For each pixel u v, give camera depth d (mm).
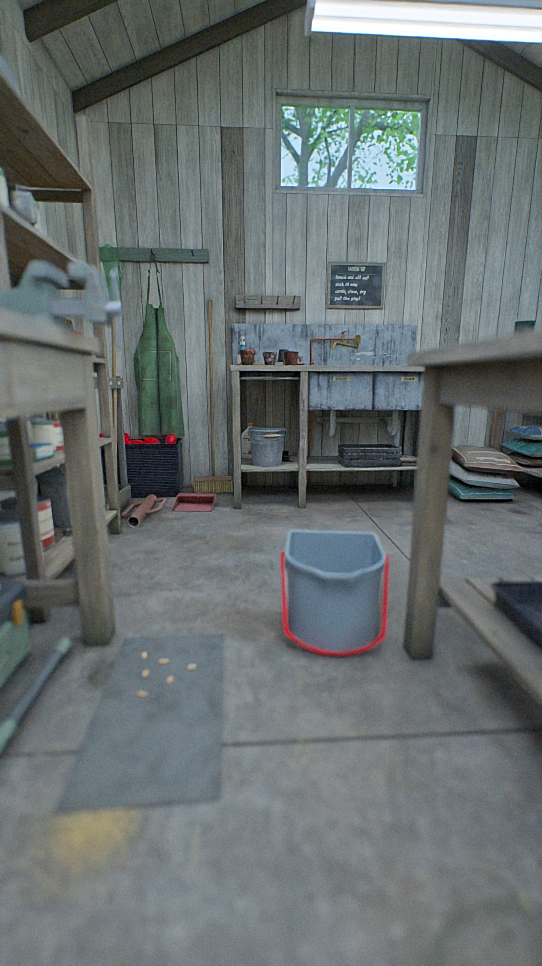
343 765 895
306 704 1064
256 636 1349
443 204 2963
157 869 703
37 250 1557
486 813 794
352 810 801
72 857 720
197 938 616
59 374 982
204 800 817
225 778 865
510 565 1878
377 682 1141
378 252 3004
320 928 627
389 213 2958
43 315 926
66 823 776
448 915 643
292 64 2731
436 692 1106
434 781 859
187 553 2004
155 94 2721
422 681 1147
